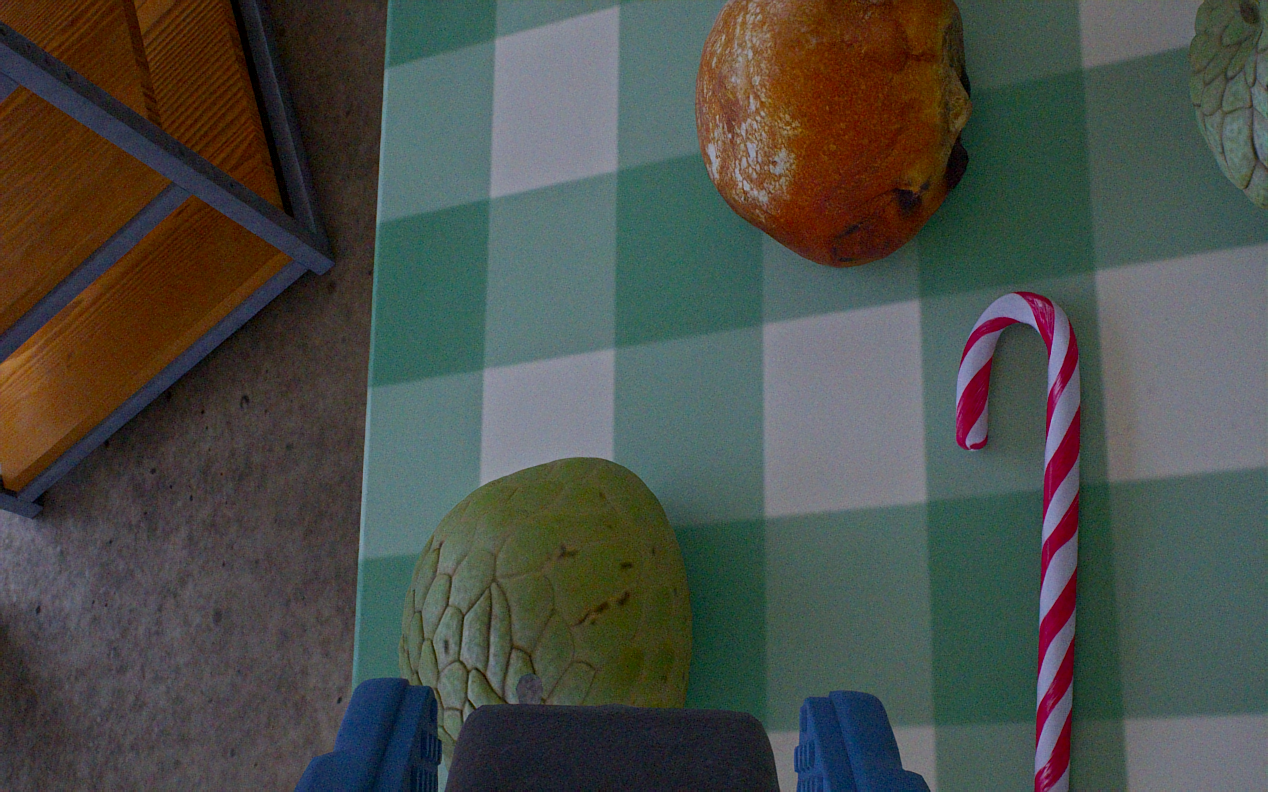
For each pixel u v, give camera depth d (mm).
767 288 559
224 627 1603
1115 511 486
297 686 1543
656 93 599
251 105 1668
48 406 1702
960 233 530
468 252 625
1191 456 479
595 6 622
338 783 165
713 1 596
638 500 508
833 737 180
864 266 543
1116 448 490
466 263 624
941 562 508
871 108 497
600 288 592
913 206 515
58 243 1469
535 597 470
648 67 604
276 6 1763
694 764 111
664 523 512
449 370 617
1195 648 466
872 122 498
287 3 1756
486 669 469
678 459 561
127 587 1677
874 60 499
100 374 1675
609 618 474
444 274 628
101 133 1353
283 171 1668
